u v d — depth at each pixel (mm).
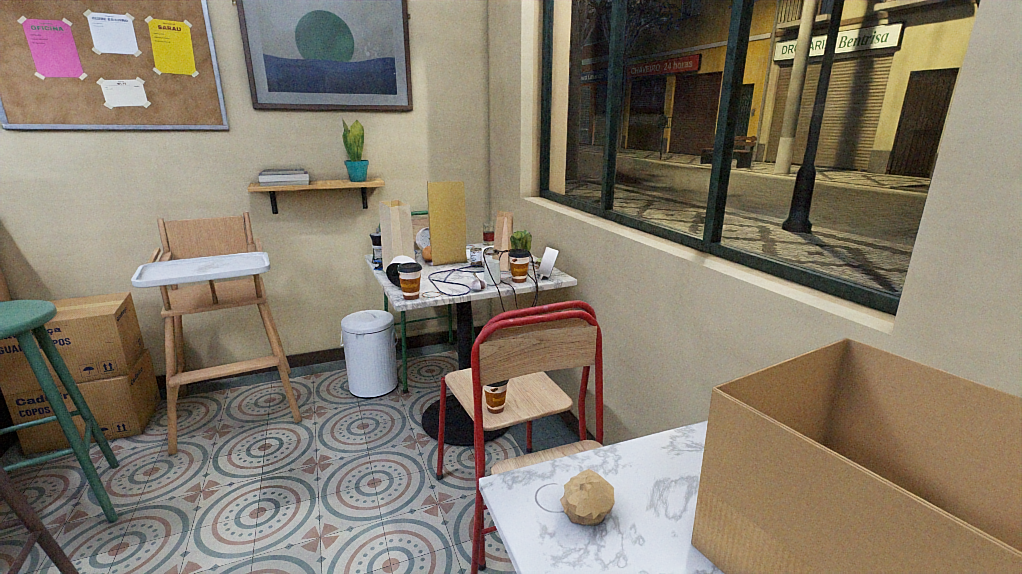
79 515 1785
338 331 2859
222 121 2353
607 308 1876
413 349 3037
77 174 2223
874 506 505
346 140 2486
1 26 1998
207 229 2292
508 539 751
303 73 2418
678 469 900
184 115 2293
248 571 1564
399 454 2096
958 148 820
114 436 2194
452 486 1916
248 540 1677
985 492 691
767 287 1208
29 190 2179
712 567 707
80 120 2165
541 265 1906
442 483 1932
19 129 2111
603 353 1942
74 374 2084
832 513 544
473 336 2653
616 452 945
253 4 2270
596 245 1897
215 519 1763
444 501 1842
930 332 888
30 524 1384
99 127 2190
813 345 1100
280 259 2632
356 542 1667
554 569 702
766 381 723
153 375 2430
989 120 781
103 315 2068
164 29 2179
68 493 1888
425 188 2808
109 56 2140
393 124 2648
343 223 2698
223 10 2246
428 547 1647
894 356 759
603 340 1930
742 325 1279
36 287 2286
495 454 2098
